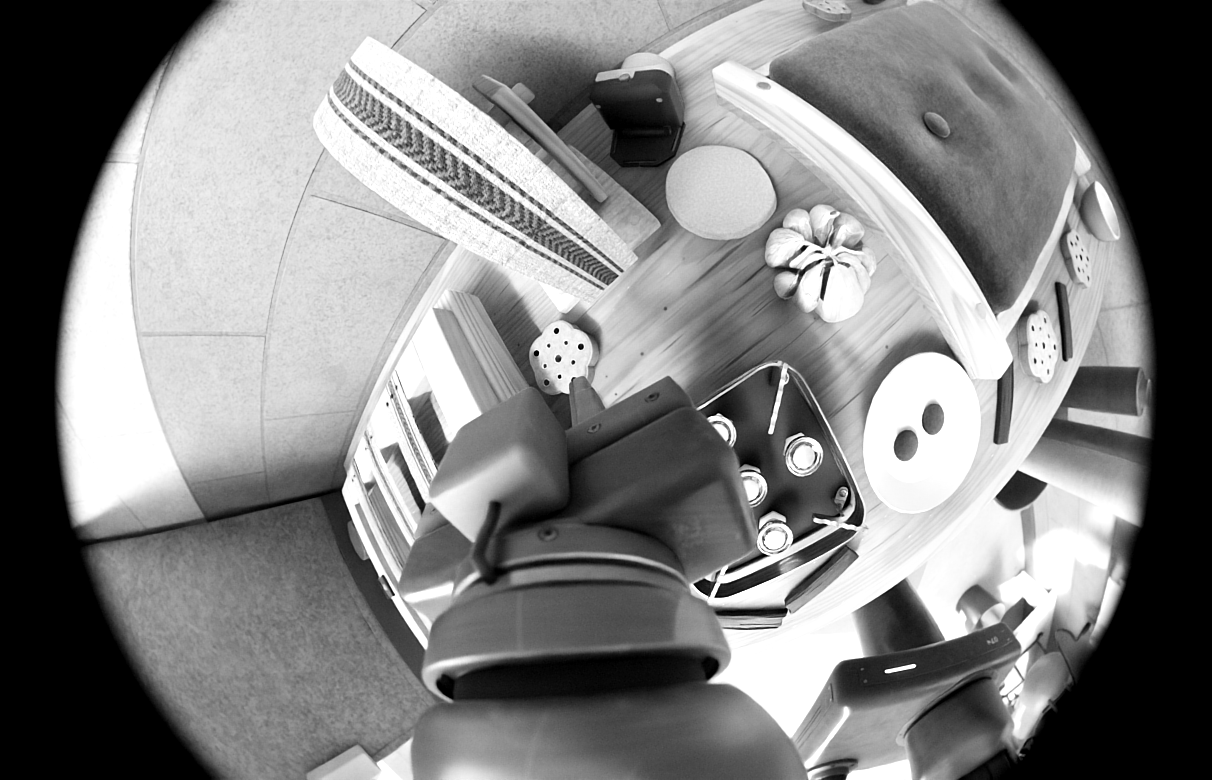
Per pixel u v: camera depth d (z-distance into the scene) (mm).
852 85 108
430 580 69
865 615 369
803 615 206
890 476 173
